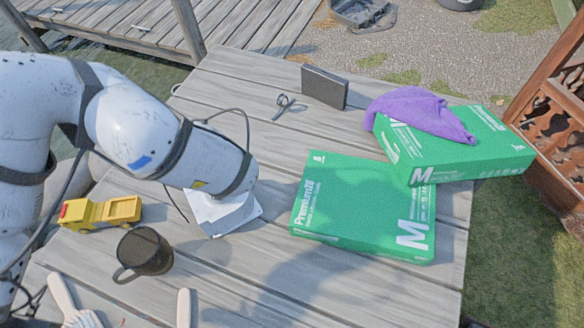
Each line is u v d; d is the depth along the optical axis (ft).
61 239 2.388
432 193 2.237
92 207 2.360
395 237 2.069
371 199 2.235
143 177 1.061
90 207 2.340
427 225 2.105
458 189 2.470
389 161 2.649
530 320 3.477
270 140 2.837
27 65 0.921
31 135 0.967
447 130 2.259
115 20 7.311
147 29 6.812
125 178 2.682
